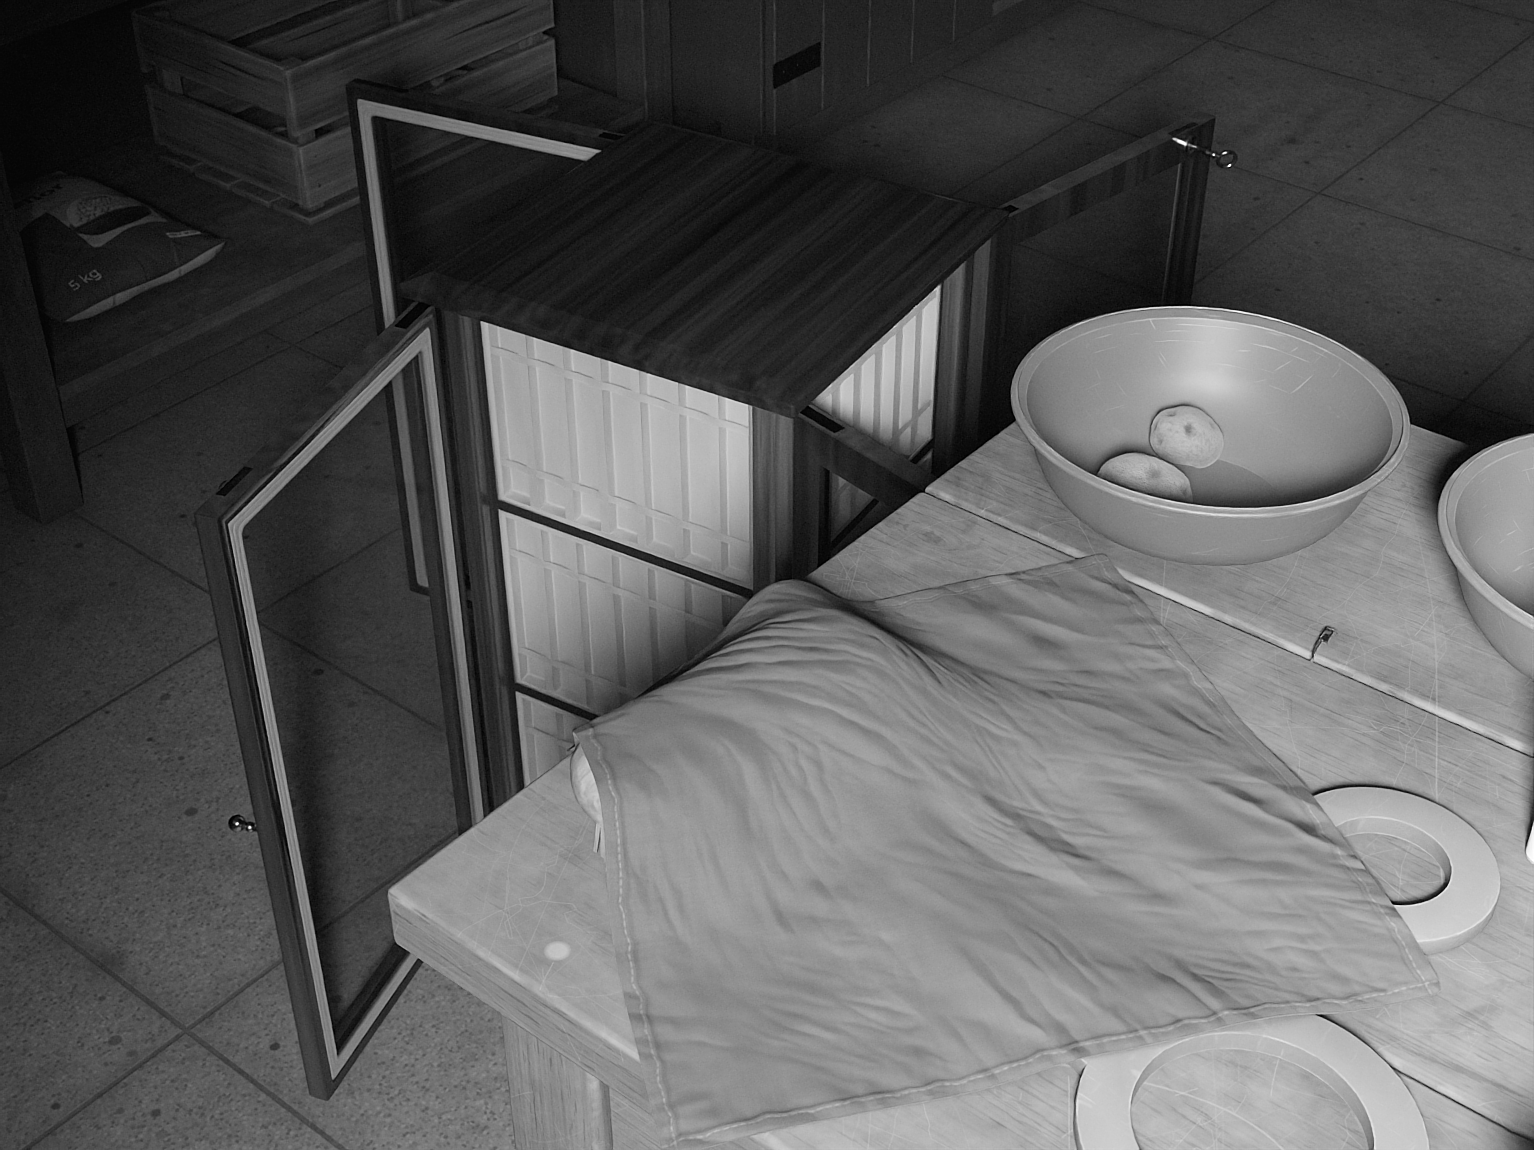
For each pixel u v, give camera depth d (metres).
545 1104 0.804
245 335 2.474
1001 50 3.401
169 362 2.399
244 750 1.419
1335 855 0.750
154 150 2.750
